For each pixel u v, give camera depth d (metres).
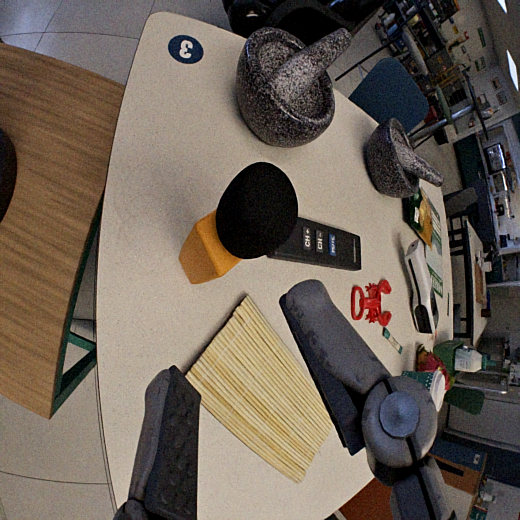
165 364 0.210
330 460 0.299
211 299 0.240
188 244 0.141
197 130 0.250
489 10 2.163
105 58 0.809
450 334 0.643
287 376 0.265
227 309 0.247
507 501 0.815
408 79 0.544
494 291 4.640
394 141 0.360
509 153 3.812
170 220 0.227
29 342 0.246
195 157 0.246
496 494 0.983
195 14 1.074
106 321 0.187
